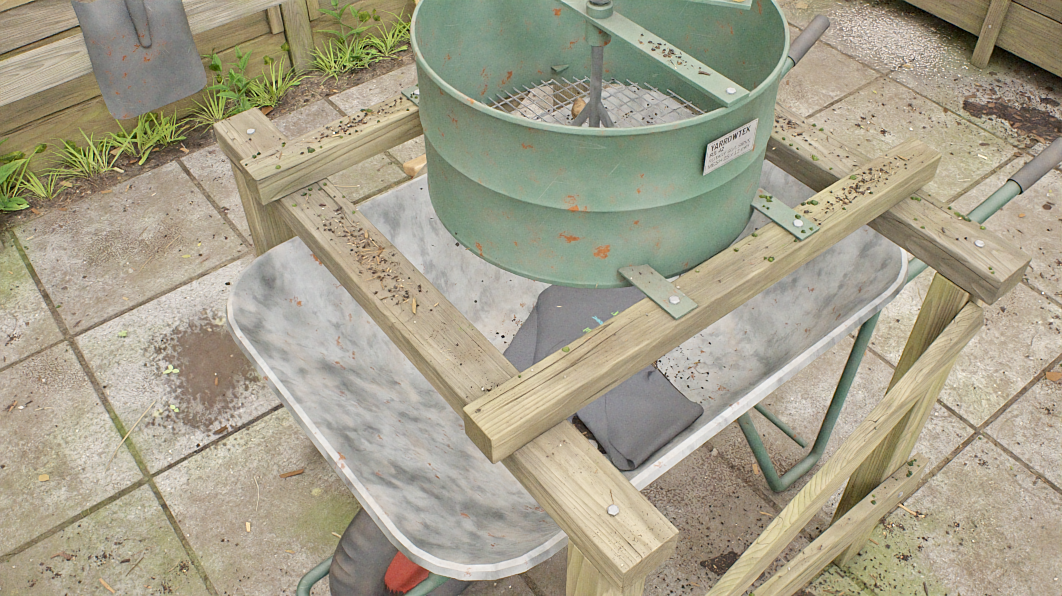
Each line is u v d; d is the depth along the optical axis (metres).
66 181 2.431
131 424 1.882
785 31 1.041
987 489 1.755
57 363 1.995
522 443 0.937
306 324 1.370
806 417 1.880
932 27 2.931
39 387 1.949
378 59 2.771
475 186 1.034
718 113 0.934
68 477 1.793
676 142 0.940
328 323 1.405
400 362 1.486
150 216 2.327
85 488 1.776
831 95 2.667
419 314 1.072
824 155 1.270
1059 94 2.671
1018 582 1.621
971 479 1.771
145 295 2.135
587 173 0.956
